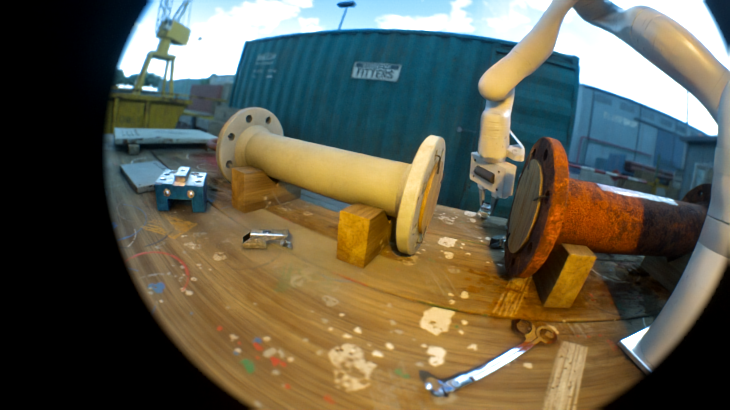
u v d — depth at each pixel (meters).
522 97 2.653
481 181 0.603
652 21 0.180
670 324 0.096
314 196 0.543
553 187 0.230
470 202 2.849
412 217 0.265
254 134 0.399
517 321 0.212
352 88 3.195
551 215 0.220
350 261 0.295
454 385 0.117
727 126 0.091
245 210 0.343
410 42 2.963
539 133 2.639
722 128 0.099
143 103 1.489
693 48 0.139
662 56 0.188
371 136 3.131
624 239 0.245
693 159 3.489
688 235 0.211
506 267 0.326
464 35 2.800
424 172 0.274
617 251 0.260
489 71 0.476
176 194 0.241
